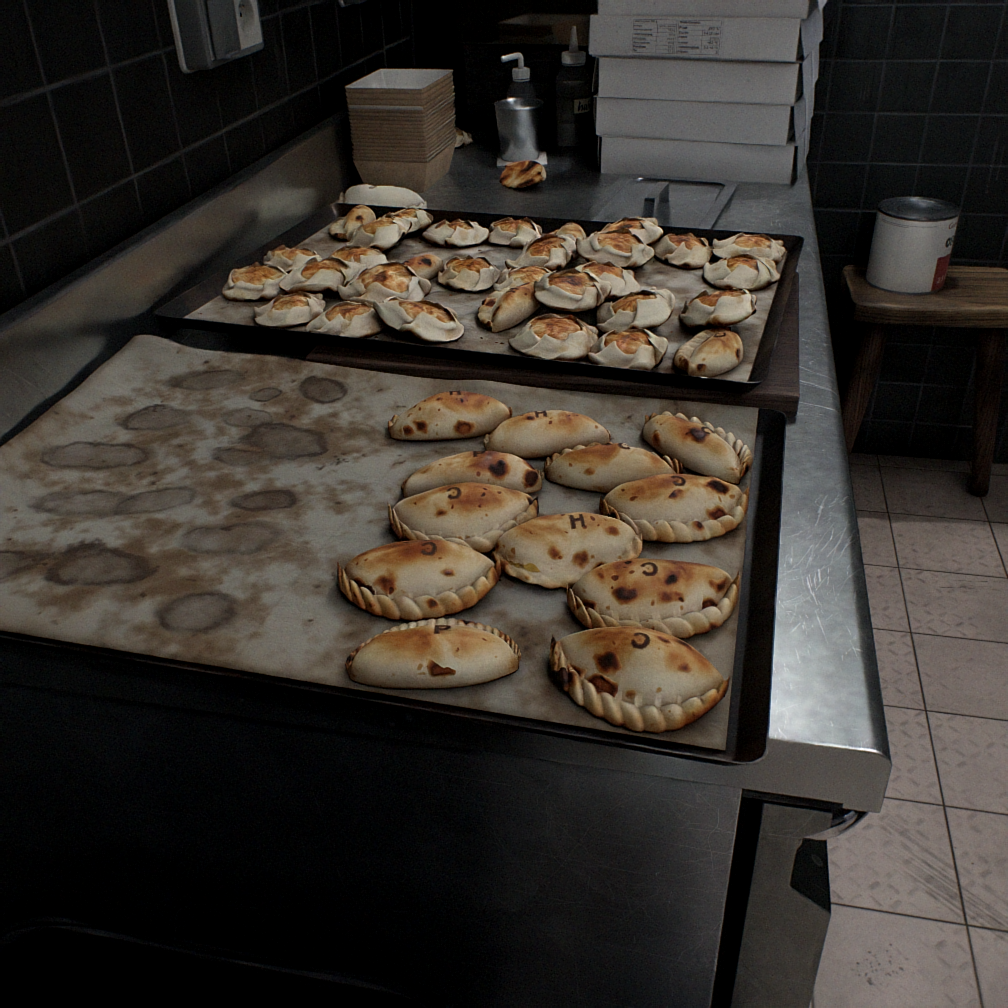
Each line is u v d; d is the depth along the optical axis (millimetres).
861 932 1377
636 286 1033
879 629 1915
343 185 1468
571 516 668
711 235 1163
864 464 2433
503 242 1175
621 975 707
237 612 645
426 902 710
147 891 782
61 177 894
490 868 674
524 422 792
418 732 603
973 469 2261
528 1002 750
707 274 1055
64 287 876
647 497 704
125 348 941
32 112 849
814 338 991
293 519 736
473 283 1054
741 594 648
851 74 2038
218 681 617
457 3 1700
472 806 644
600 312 959
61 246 902
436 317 950
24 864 800
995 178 2083
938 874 1452
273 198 1249
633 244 1073
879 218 1998
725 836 608
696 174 1495
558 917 687
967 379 2322
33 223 863
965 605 1966
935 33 1968
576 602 624
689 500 702
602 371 867
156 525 733
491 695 574
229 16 1080
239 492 769
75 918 828
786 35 1347
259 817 699
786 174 1452
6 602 661
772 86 1396
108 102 950
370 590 644
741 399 853
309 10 1368
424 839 673
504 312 956
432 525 700
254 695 617
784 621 626
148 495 768
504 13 1682
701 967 682
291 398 887
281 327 984
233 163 1198
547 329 911
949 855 1478
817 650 603
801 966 662
